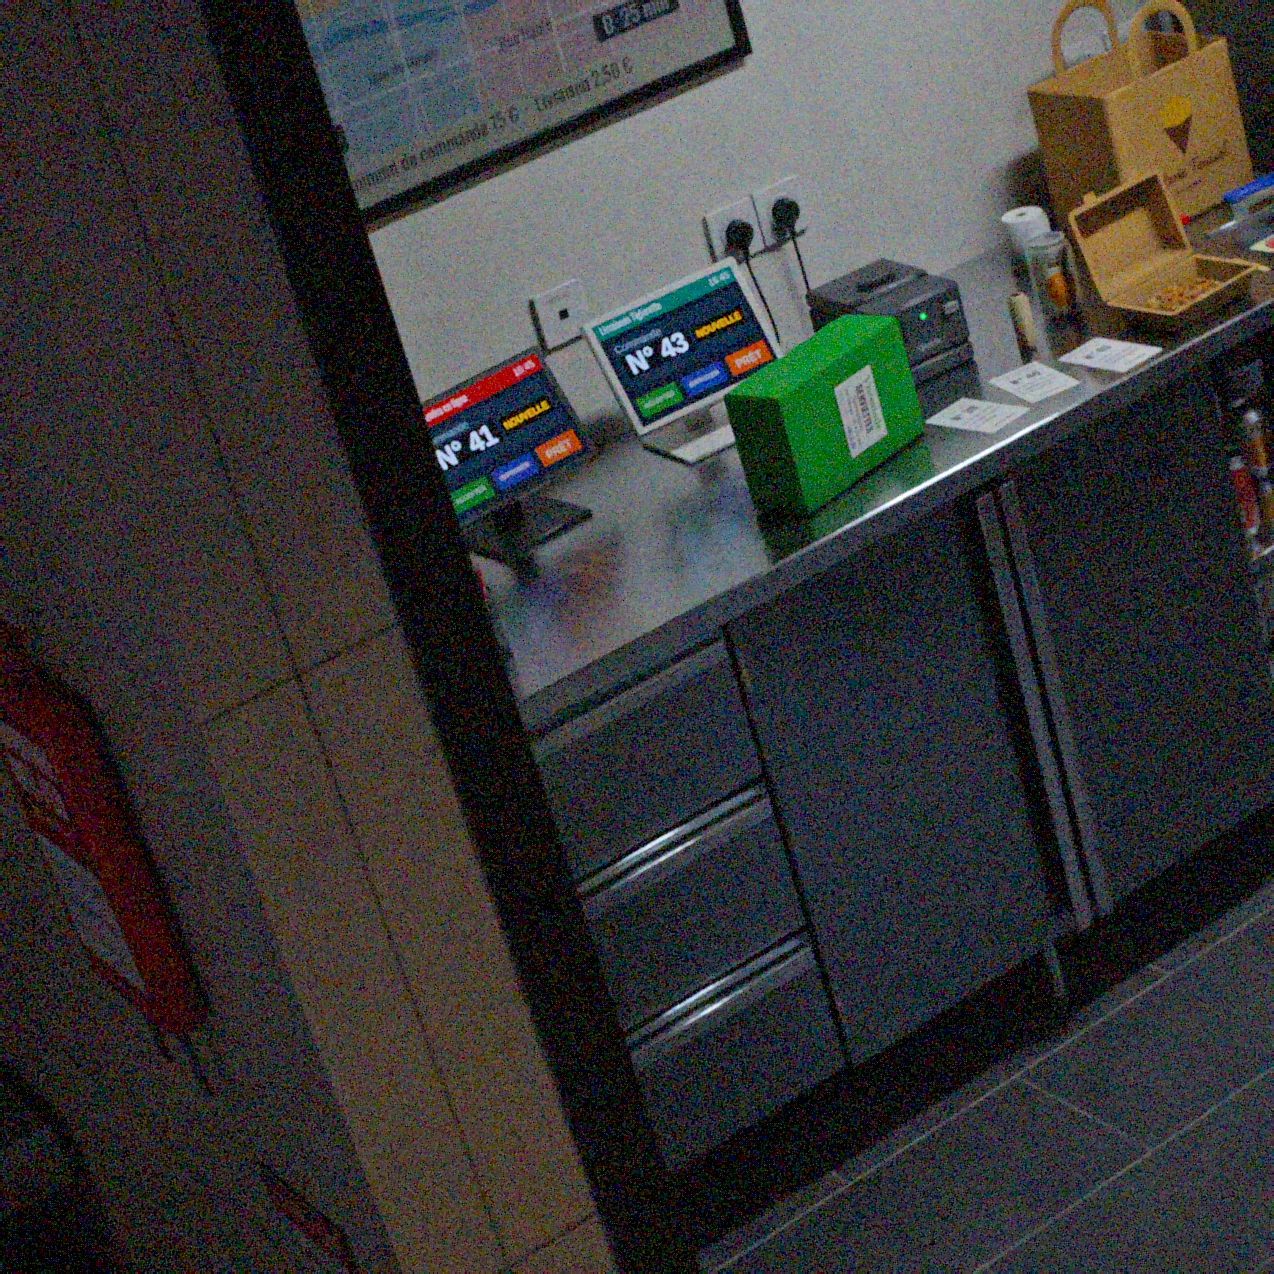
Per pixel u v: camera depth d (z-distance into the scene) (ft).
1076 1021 14.213
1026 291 14.577
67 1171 9.914
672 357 13.758
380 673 6.739
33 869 8.589
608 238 14.106
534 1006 7.117
